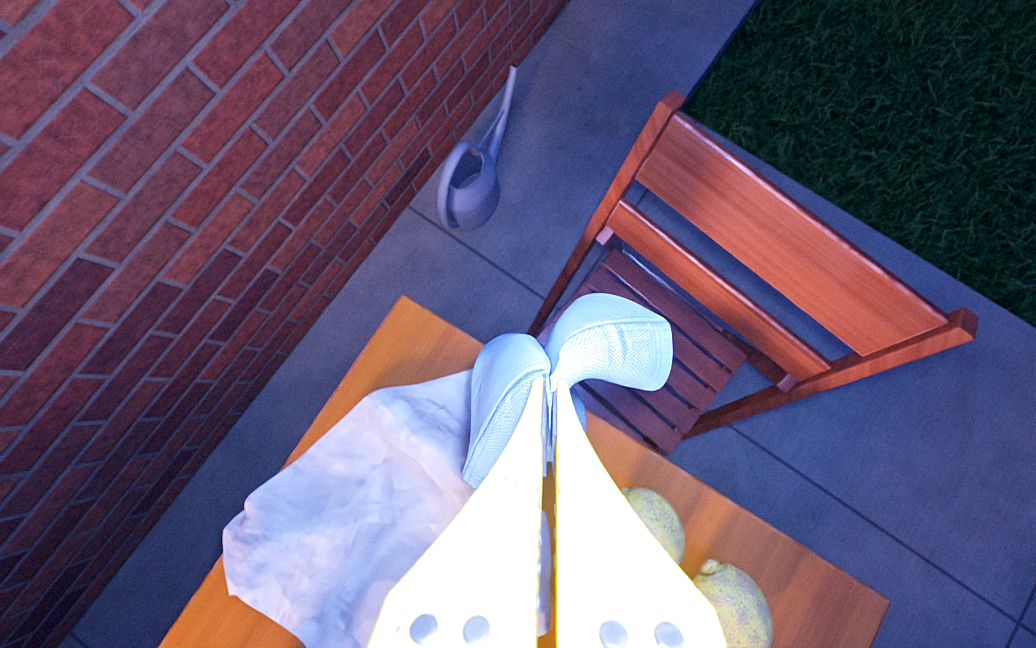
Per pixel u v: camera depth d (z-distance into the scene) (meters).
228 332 0.998
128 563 1.188
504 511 0.084
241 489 1.219
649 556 0.074
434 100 1.148
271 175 0.838
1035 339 1.283
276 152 0.817
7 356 0.627
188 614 0.490
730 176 0.510
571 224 1.343
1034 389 1.260
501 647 0.062
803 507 1.209
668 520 0.445
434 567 0.073
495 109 1.407
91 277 0.662
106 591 1.177
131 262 0.702
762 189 0.496
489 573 0.072
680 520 0.505
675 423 0.813
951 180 1.484
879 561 1.186
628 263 0.862
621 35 1.450
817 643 0.484
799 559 0.498
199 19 0.583
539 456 0.101
